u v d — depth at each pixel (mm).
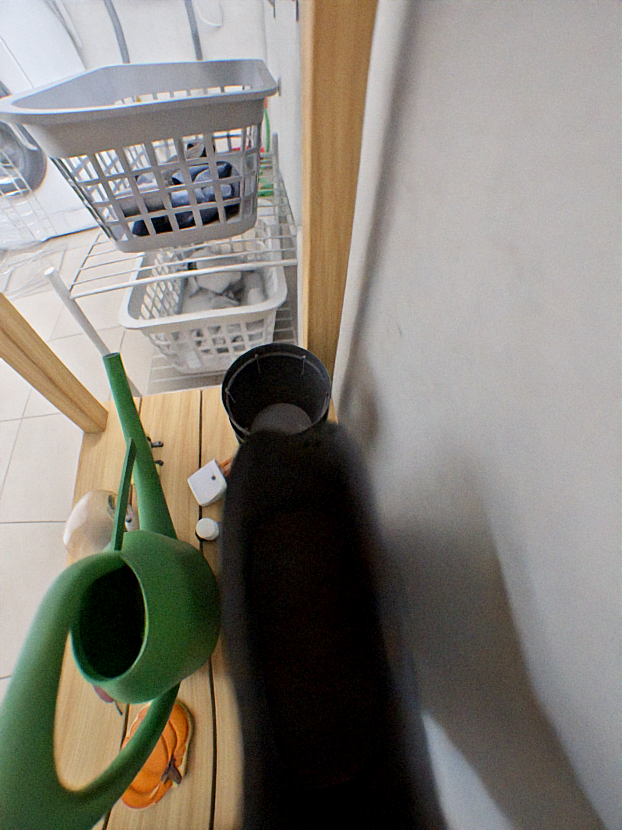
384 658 208
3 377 823
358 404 463
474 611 179
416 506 279
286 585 278
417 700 95
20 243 1221
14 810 131
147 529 350
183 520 441
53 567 556
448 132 143
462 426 191
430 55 141
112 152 1312
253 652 230
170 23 1065
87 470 475
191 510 449
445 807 235
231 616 126
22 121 260
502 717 145
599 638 91
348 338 474
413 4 150
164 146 614
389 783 175
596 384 90
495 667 151
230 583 133
